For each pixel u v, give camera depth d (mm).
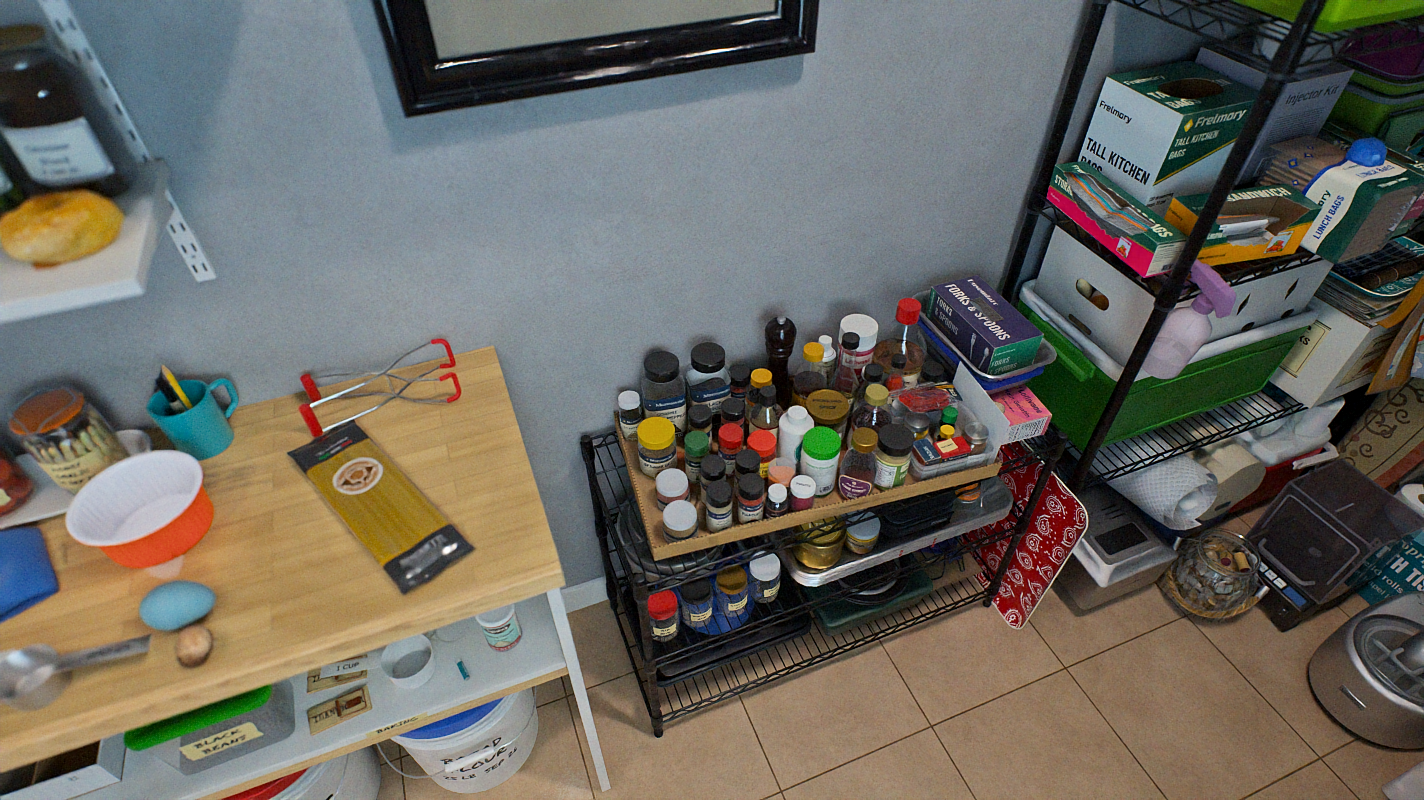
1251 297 1558
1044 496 1757
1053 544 1758
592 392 1521
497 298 1302
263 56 953
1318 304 1736
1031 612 1840
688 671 1723
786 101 1263
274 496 1118
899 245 1573
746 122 1261
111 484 1058
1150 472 1780
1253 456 1855
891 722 1758
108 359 1125
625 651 1888
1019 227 1673
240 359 1201
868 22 1226
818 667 1854
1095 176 1453
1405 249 1743
